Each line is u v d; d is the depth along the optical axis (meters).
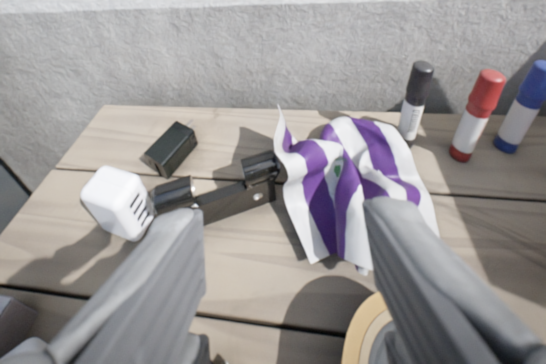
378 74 0.389
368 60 0.379
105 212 0.247
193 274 0.068
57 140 0.570
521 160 0.304
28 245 0.276
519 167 0.298
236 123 0.387
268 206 0.287
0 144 0.606
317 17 0.356
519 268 0.227
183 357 0.065
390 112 0.379
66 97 0.497
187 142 0.338
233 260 0.250
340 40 0.369
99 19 0.400
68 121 0.533
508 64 0.356
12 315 0.211
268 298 0.226
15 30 0.431
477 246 0.242
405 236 0.056
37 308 0.234
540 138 0.325
